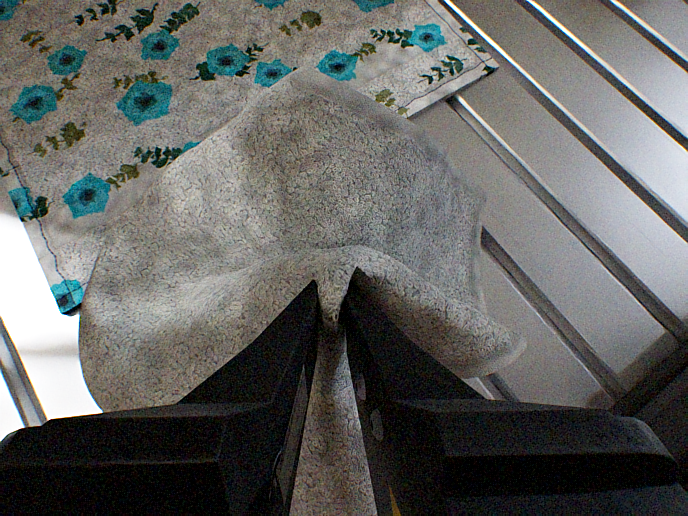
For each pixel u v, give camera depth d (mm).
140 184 249
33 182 249
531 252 240
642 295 238
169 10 295
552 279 234
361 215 160
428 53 282
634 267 237
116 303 174
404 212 169
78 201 245
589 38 292
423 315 125
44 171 252
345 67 278
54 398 213
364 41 286
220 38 286
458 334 128
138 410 60
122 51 282
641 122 269
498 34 293
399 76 276
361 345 96
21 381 225
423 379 78
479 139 265
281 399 78
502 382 217
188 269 192
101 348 162
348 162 155
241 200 160
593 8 302
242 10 295
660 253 240
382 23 291
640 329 225
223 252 184
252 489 63
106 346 162
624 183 265
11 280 234
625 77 281
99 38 286
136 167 253
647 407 185
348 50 283
